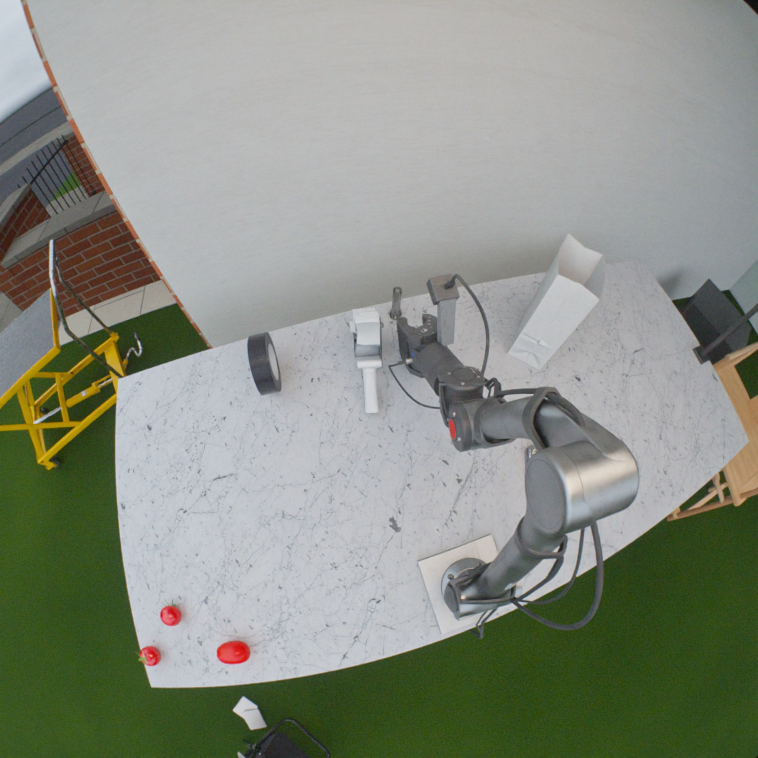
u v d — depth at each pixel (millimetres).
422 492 651
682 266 1513
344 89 549
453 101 612
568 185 896
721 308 1308
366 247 993
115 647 1020
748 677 712
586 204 983
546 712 923
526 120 673
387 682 1040
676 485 627
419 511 635
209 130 546
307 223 856
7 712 621
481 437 390
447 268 1169
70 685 868
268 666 494
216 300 1007
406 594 564
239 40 397
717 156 752
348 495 650
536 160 797
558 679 993
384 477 665
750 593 986
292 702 990
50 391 1465
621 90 569
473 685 1019
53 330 1029
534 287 889
